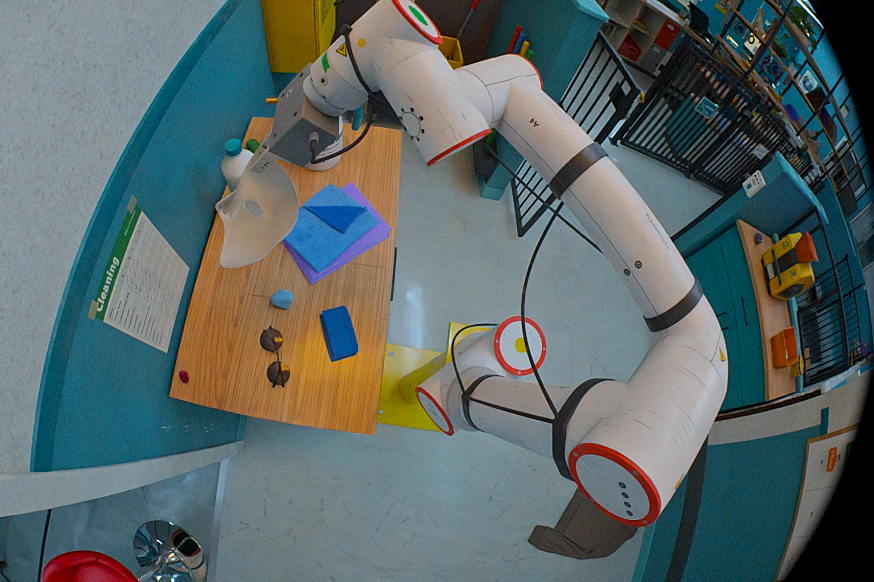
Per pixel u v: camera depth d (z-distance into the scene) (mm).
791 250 667
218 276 843
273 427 1458
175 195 698
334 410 732
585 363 1563
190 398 731
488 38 1726
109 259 501
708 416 177
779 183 685
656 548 981
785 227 863
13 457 273
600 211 295
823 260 1133
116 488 490
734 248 1052
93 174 428
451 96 308
